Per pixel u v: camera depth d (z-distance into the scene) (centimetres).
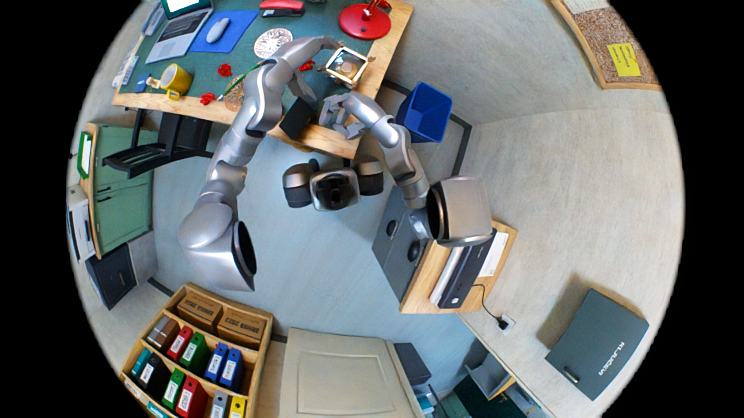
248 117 19.9
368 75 45.2
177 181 90.9
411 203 35.7
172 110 30.9
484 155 110.3
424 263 63.2
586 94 33.6
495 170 98.6
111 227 32.5
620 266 21.4
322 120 35.8
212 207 14.3
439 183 17.4
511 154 88.1
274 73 19.5
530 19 24.1
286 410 58.6
